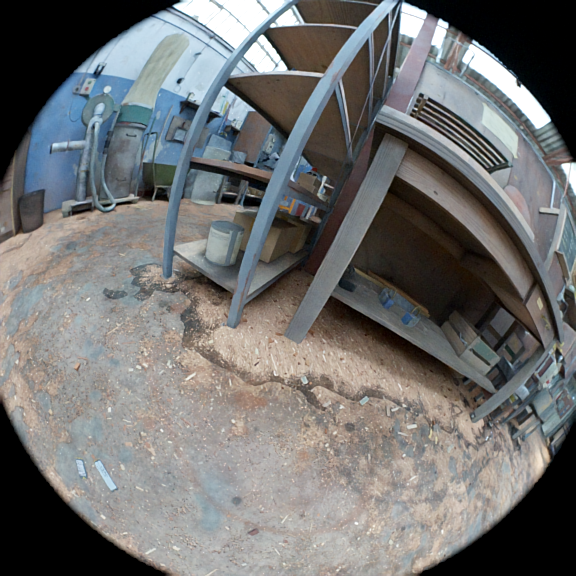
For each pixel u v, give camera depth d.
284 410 0.422
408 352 0.917
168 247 0.574
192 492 0.150
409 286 1.076
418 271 1.015
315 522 0.150
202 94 1.147
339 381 0.581
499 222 0.249
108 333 0.331
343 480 0.267
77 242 0.470
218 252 0.619
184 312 0.561
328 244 1.150
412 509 0.144
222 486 0.191
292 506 0.187
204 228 1.294
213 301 0.669
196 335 0.510
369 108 0.534
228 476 0.218
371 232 1.046
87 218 0.667
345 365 0.643
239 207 2.625
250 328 0.621
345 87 0.442
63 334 0.205
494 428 0.429
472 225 0.308
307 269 1.271
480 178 0.209
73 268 0.369
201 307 0.611
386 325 0.590
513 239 0.231
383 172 0.345
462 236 0.630
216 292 0.728
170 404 0.302
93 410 0.157
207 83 1.031
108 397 0.211
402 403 0.563
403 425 0.463
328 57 0.251
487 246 0.302
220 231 0.577
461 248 0.768
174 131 1.310
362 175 0.895
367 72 0.276
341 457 0.331
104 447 0.112
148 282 0.581
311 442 0.357
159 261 0.719
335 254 0.477
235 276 0.633
